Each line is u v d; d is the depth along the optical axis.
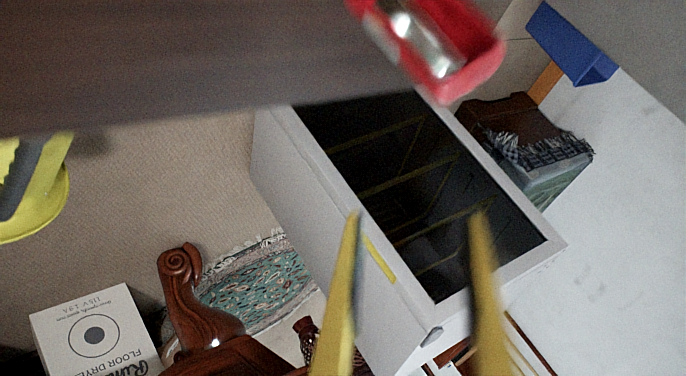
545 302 3.011
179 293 1.987
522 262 1.418
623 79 2.459
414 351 1.387
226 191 1.986
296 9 0.254
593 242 2.727
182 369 1.727
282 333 3.611
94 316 1.958
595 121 2.595
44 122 0.225
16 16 0.186
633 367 2.702
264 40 0.258
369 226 1.391
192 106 0.265
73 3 0.194
